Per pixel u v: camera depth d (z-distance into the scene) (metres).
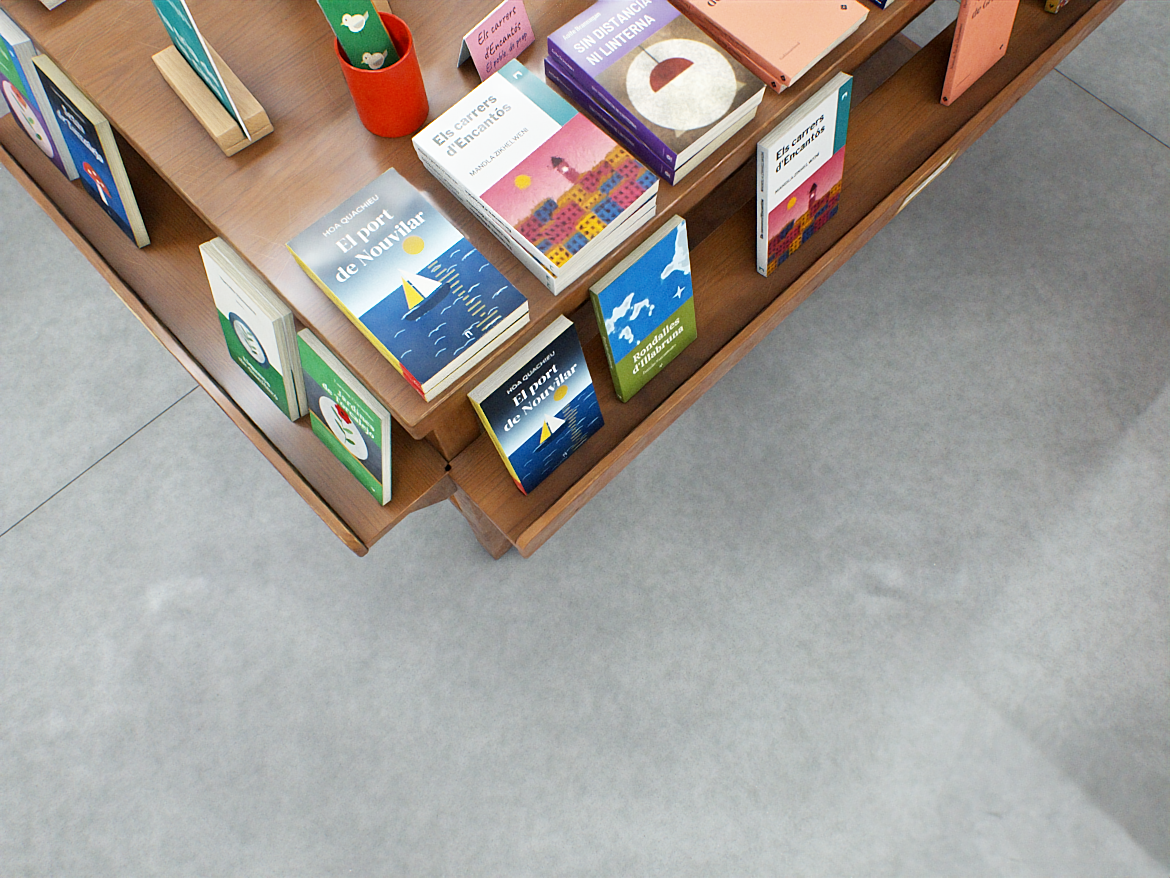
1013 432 1.795
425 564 1.685
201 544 1.695
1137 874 1.511
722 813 1.536
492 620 1.648
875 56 1.976
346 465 1.068
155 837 1.514
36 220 1.947
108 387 1.809
